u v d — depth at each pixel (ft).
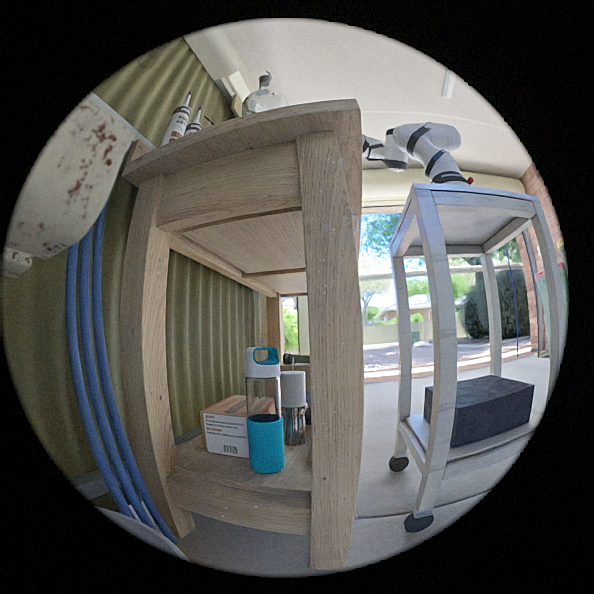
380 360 14.659
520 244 7.322
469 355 10.543
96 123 0.338
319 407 1.030
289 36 2.877
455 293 59.942
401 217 1.868
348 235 1.112
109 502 0.999
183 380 2.345
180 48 1.849
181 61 2.015
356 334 1.041
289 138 1.304
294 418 1.882
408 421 2.048
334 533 0.872
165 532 0.826
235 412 1.721
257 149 1.379
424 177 7.052
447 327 1.235
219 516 1.084
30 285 0.868
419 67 3.178
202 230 1.694
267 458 1.349
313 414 1.031
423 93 4.031
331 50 3.239
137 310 1.357
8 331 0.696
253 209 1.385
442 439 1.122
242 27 2.530
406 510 1.346
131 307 1.375
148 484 1.183
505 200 1.210
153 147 1.735
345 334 1.053
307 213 1.176
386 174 7.394
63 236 0.410
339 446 0.976
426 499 1.045
